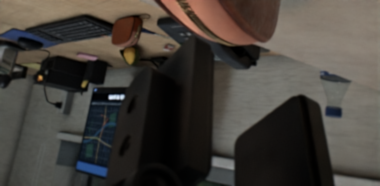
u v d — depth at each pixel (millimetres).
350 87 1216
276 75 1425
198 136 104
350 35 435
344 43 462
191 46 125
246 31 192
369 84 614
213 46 1167
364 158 1127
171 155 105
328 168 121
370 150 1122
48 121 2639
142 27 1406
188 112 108
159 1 178
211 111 113
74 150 2481
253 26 193
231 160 1440
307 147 124
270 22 215
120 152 113
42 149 2586
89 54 1958
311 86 1312
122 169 106
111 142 1659
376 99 1150
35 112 2828
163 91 118
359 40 445
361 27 409
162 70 135
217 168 1681
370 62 512
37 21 1564
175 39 1296
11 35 1847
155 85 118
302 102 136
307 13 398
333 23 411
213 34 191
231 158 1450
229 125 1516
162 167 97
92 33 1493
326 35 447
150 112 112
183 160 99
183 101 113
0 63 2092
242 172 142
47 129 2616
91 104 1864
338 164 1175
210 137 108
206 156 102
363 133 1149
